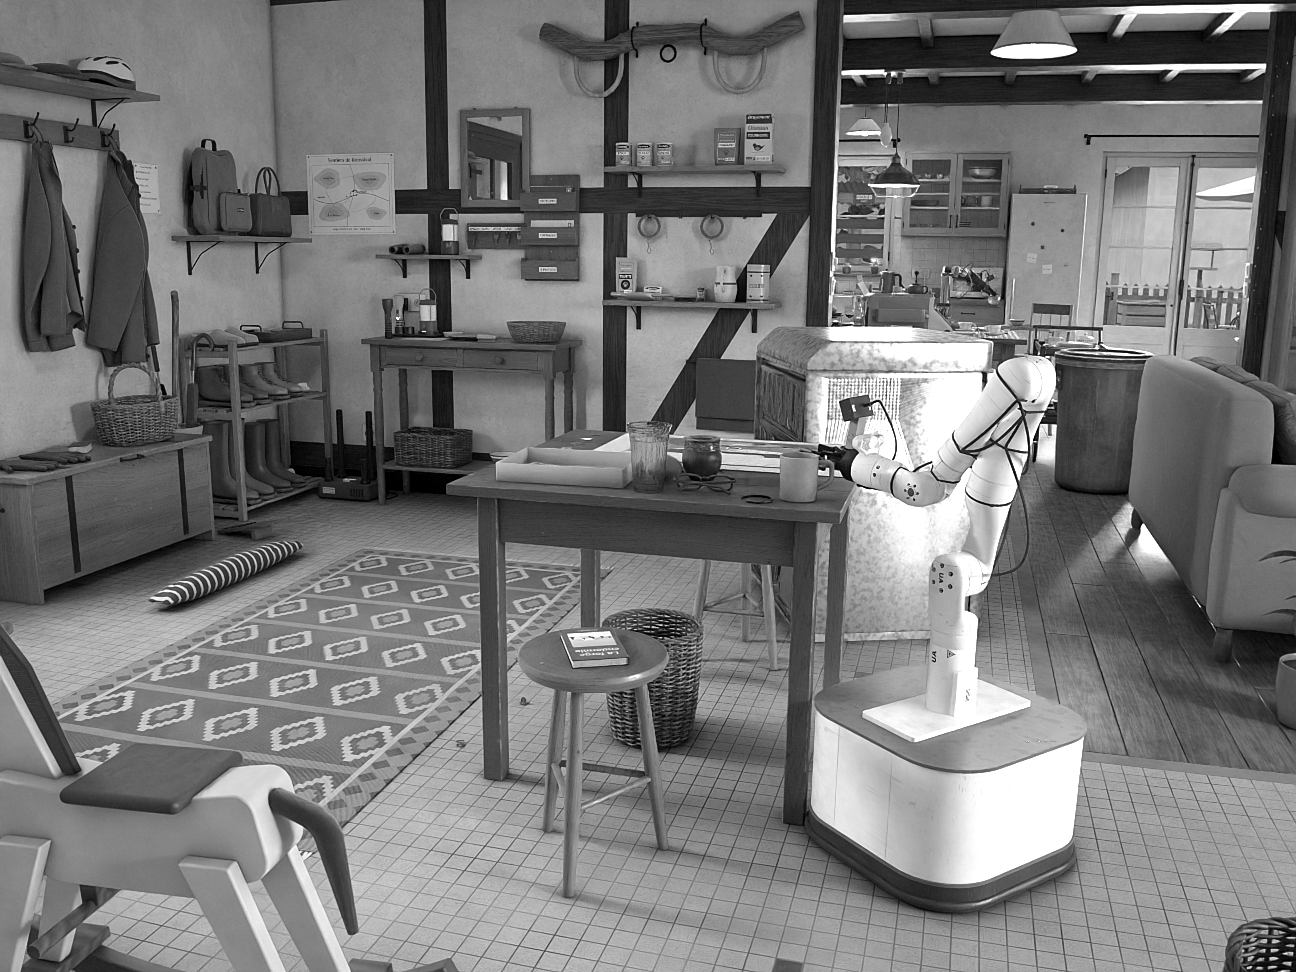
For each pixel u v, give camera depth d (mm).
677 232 5094
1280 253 5928
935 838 2040
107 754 2655
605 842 2308
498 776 2571
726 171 4855
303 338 5473
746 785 2568
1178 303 9485
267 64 5454
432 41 5239
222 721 2862
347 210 5532
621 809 2449
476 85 5222
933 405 3393
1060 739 2129
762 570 3263
